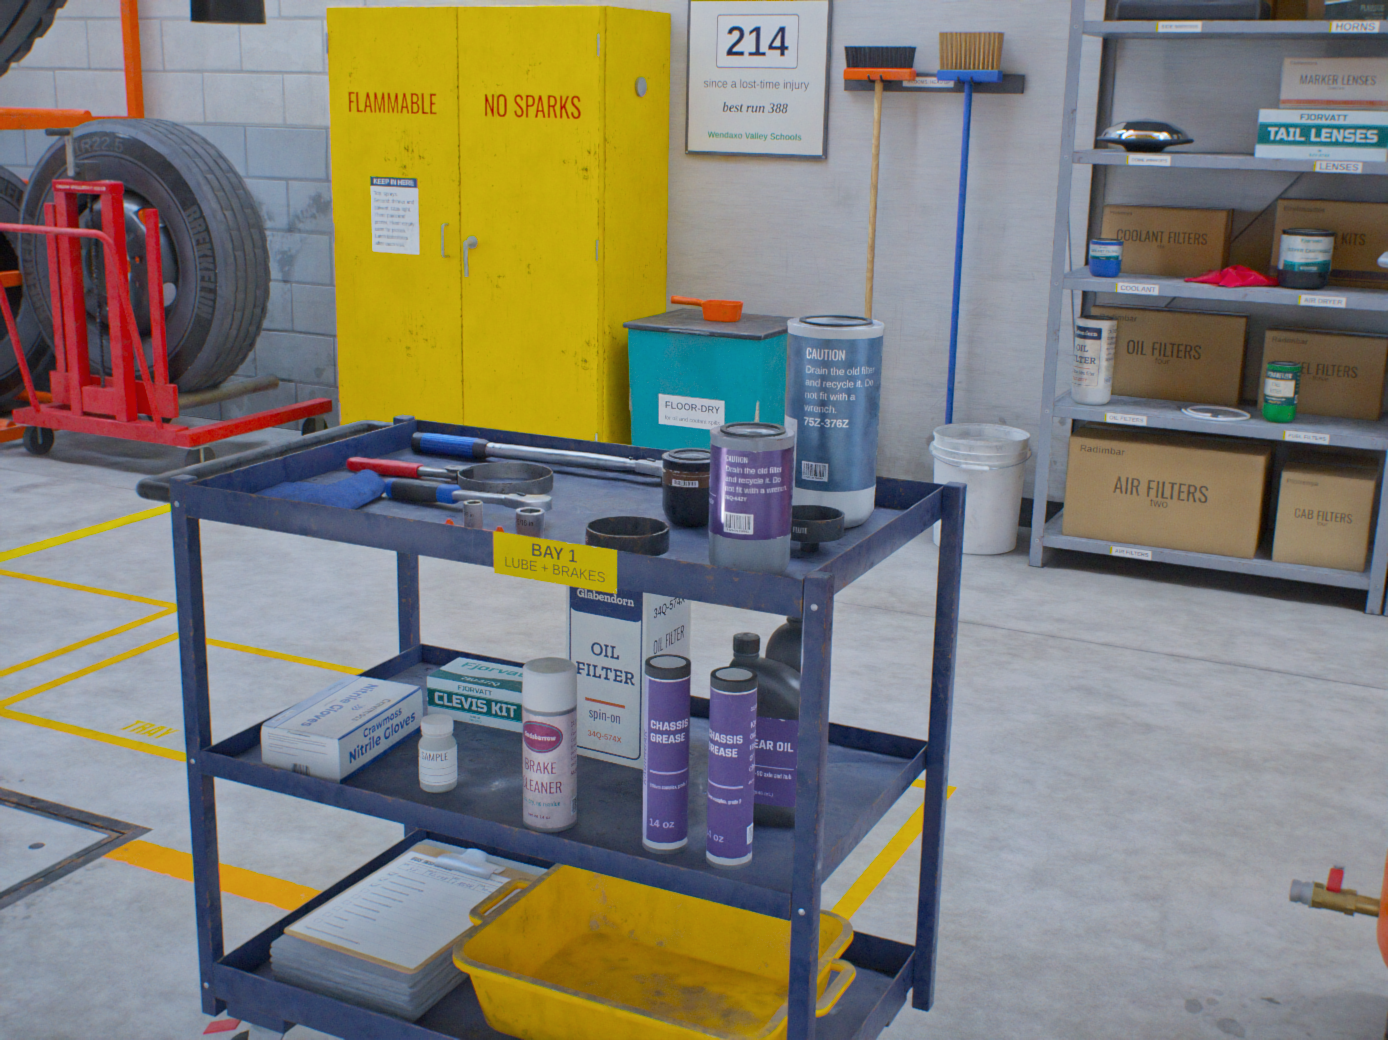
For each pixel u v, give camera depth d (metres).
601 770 2.178
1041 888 2.946
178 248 5.798
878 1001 2.157
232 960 2.251
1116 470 4.849
